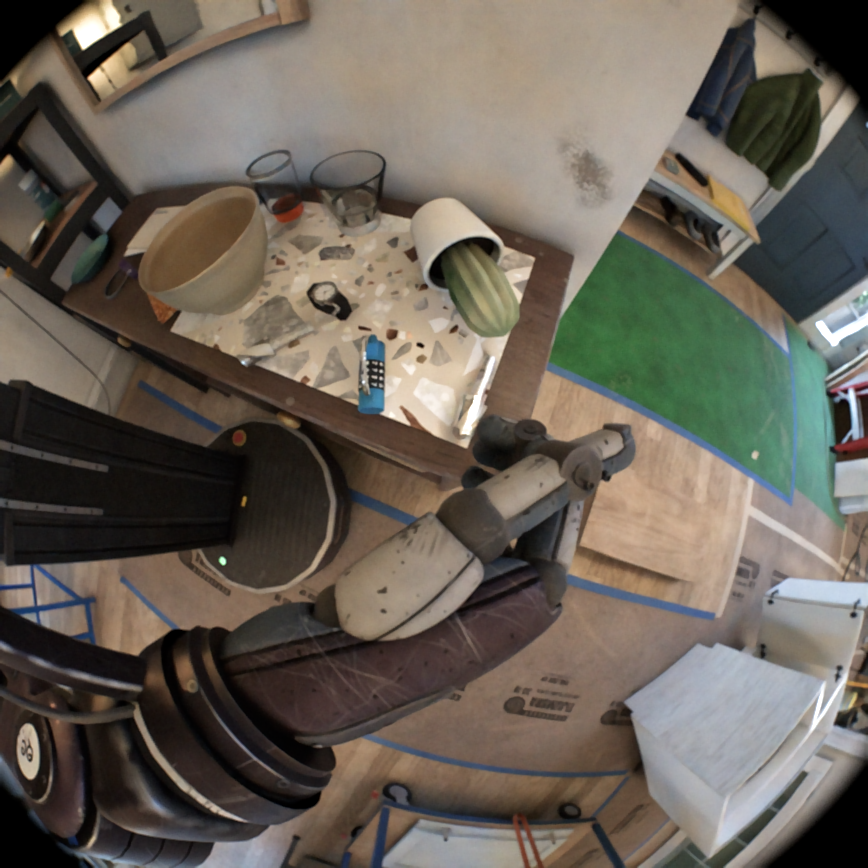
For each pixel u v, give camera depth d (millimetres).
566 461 73
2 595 871
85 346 883
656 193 1283
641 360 1191
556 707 914
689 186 896
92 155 280
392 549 69
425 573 64
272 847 648
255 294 354
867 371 801
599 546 940
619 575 1021
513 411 323
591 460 75
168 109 236
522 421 116
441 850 558
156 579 1018
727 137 643
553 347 1200
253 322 345
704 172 954
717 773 292
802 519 1009
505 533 70
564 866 578
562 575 72
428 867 517
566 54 132
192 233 303
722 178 903
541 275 358
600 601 1003
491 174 316
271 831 698
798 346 1241
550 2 80
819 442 1095
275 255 367
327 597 69
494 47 149
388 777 847
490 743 886
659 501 965
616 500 969
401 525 1075
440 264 312
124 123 235
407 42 161
